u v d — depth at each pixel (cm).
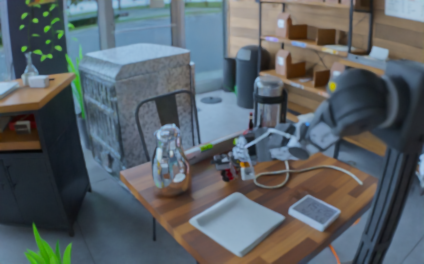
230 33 444.1
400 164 58.6
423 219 184.5
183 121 230.3
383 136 57.7
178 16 392.9
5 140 154.4
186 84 222.0
